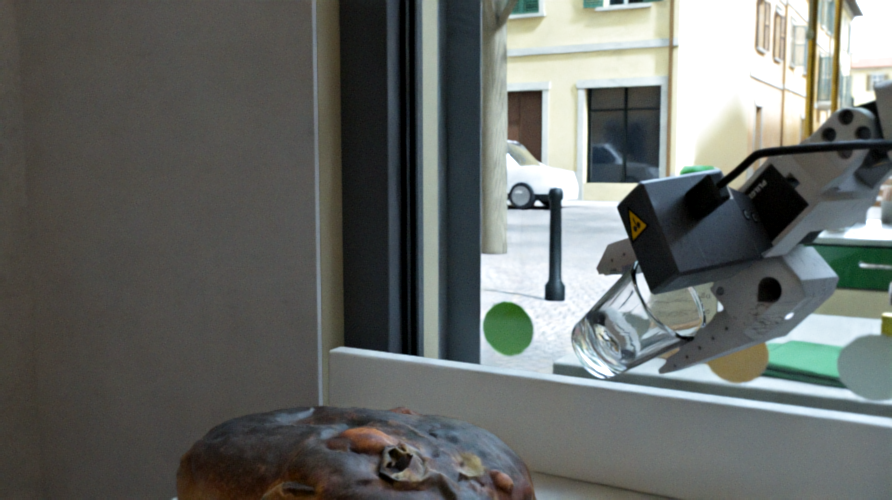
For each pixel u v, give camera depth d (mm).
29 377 934
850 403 880
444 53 996
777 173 371
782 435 530
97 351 887
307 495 374
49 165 898
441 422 430
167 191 817
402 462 382
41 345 932
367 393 682
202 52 779
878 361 595
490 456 411
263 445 402
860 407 876
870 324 1264
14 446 923
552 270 6867
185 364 826
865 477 509
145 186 831
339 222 763
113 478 893
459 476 388
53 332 920
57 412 929
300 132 733
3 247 900
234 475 395
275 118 745
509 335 733
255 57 750
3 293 903
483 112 10096
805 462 525
